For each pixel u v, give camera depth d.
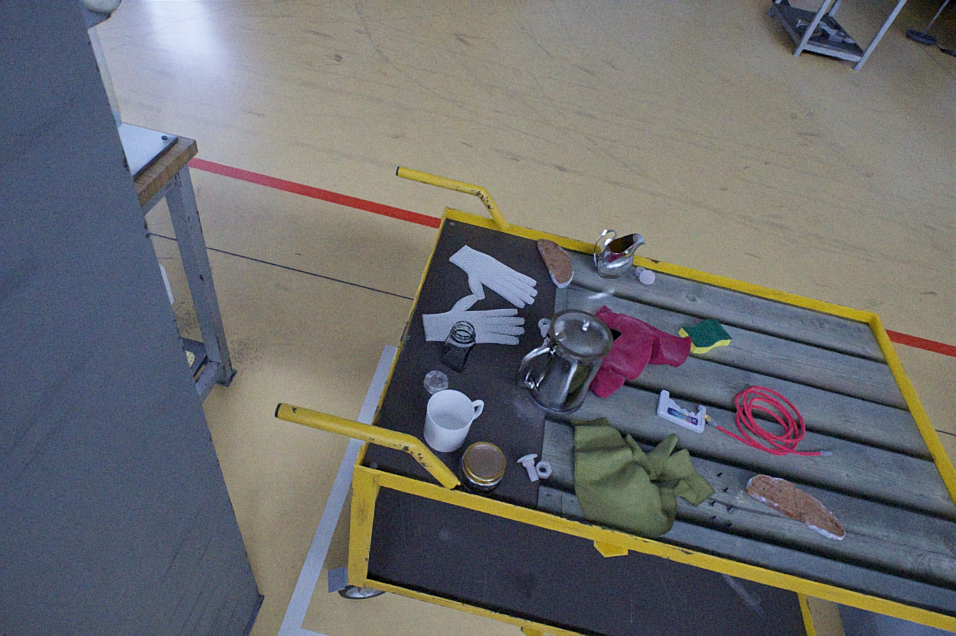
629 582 1.462
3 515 0.489
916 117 4.833
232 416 1.838
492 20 4.790
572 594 1.418
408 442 0.885
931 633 1.396
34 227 0.446
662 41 5.130
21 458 0.494
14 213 0.424
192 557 0.946
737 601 1.473
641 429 1.131
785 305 1.487
